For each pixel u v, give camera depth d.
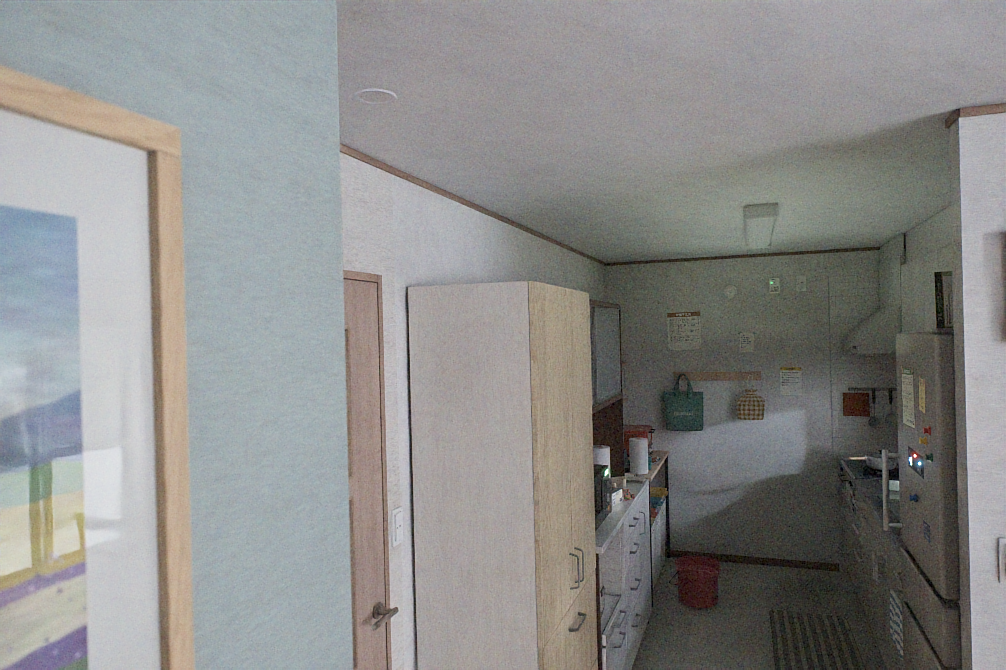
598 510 3.242
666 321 5.466
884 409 4.943
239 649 0.727
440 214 2.632
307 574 0.840
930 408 2.074
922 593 2.233
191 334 0.675
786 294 5.161
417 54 1.374
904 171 2.535
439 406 2.296
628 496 3.772
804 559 5.135
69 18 0.561
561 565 2.412
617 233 3.947
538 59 1.414
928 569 2.147
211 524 0.694
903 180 2.692
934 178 2.670
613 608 3.242
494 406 2.229
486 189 2.664
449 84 1.542
